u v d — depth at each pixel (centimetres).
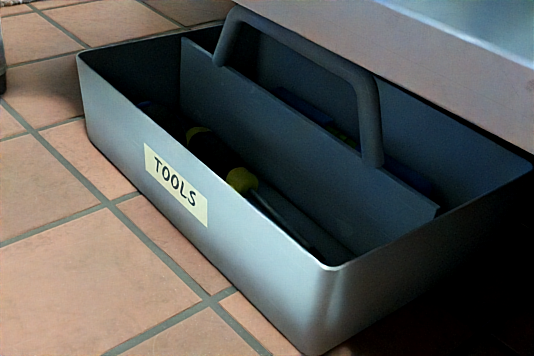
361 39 30.1
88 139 72.1
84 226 60.0
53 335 49.5
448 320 54.9
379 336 52.6
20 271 54.6
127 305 52.7
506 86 25.4
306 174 62.4
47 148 70.2
